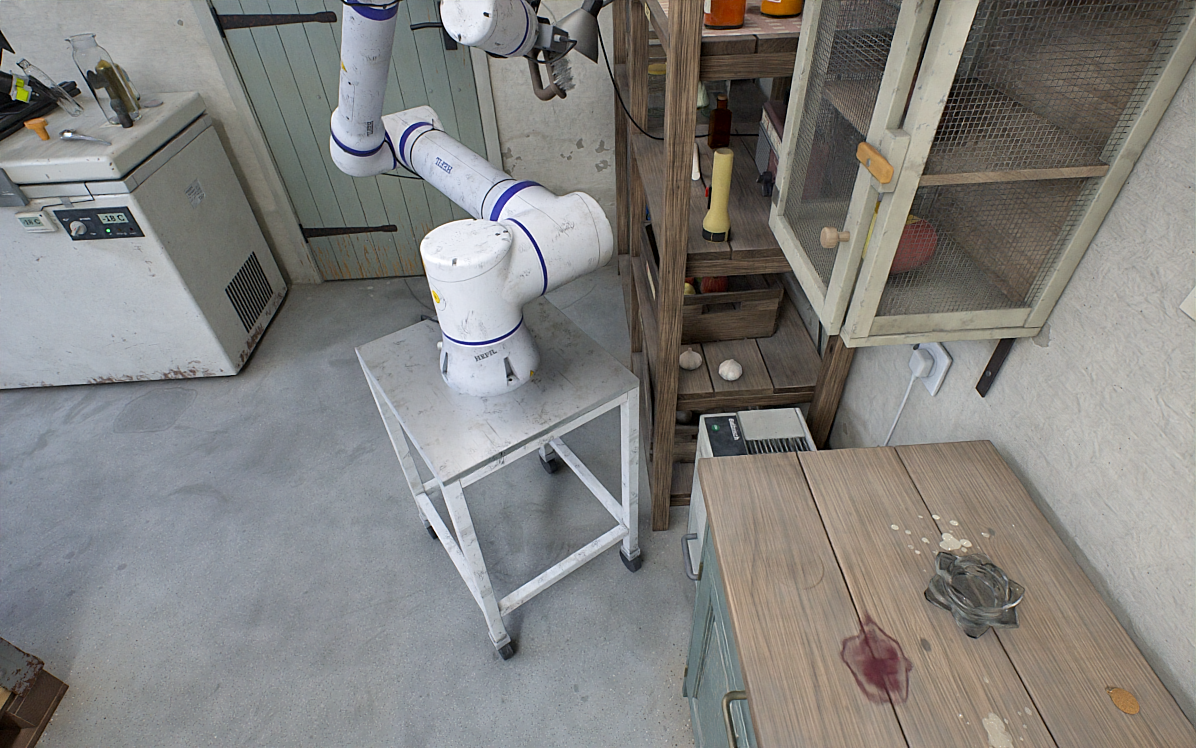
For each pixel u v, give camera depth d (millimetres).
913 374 1070
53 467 1991
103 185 1748
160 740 1371
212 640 1540
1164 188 621
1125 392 681
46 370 2183
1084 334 732
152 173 1867
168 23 2067
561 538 1730
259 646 1524
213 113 2267
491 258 1010
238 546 1744
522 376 1177
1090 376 727
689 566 1426
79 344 2115
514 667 1466
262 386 2256
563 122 2361
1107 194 667
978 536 764
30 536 1792
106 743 1370
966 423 976
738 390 1439
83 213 1796
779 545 763
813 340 1621
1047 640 665
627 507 1454
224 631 1556
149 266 1929
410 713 1396
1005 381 877
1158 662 662
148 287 1979
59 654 1525
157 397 2229
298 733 1372
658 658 1471
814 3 795
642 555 1681
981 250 891
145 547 1751
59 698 1436
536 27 1094
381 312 2585
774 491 825
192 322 2080
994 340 895
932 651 660
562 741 1343
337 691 1438
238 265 2299
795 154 930
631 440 1292
